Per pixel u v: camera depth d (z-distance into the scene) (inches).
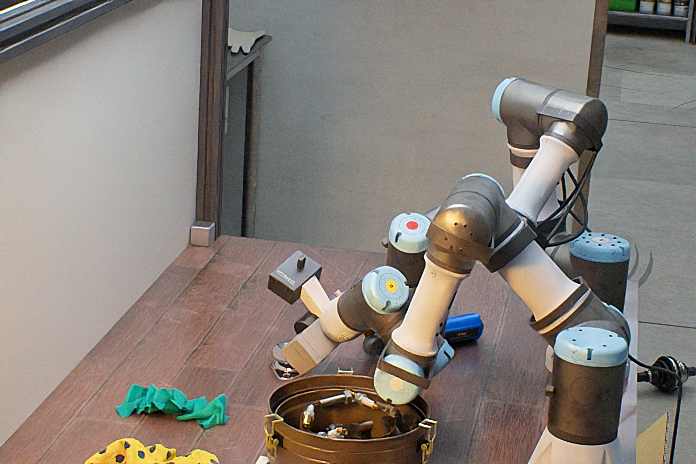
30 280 82.28
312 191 190.16
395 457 77.99
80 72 86.53
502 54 181.41
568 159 89.36
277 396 82.44
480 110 183.71
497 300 106.33
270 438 78.44
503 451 83.63
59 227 85.87
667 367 178.23
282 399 83.02
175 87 105.85
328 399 82.49
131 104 96.46
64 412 85.12
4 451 80.17
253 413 86.44
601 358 76.06
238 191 191.85
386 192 188.54
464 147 185.29
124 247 98.24
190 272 108.17
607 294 92.42
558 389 77.47
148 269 104.13
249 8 185.18
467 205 77.25
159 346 94.96
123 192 96.79
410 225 88.87
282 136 188.89
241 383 90.31
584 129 88.88
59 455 80.11
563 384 77.11
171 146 106.45
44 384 86.19
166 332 97.22
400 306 83.58
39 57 80.07
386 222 189.60
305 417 80.13
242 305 102.56
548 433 78.64
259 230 192.79
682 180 270.38
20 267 80.63
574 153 89.22
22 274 81.02
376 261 112.77
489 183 81.88
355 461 77.25
